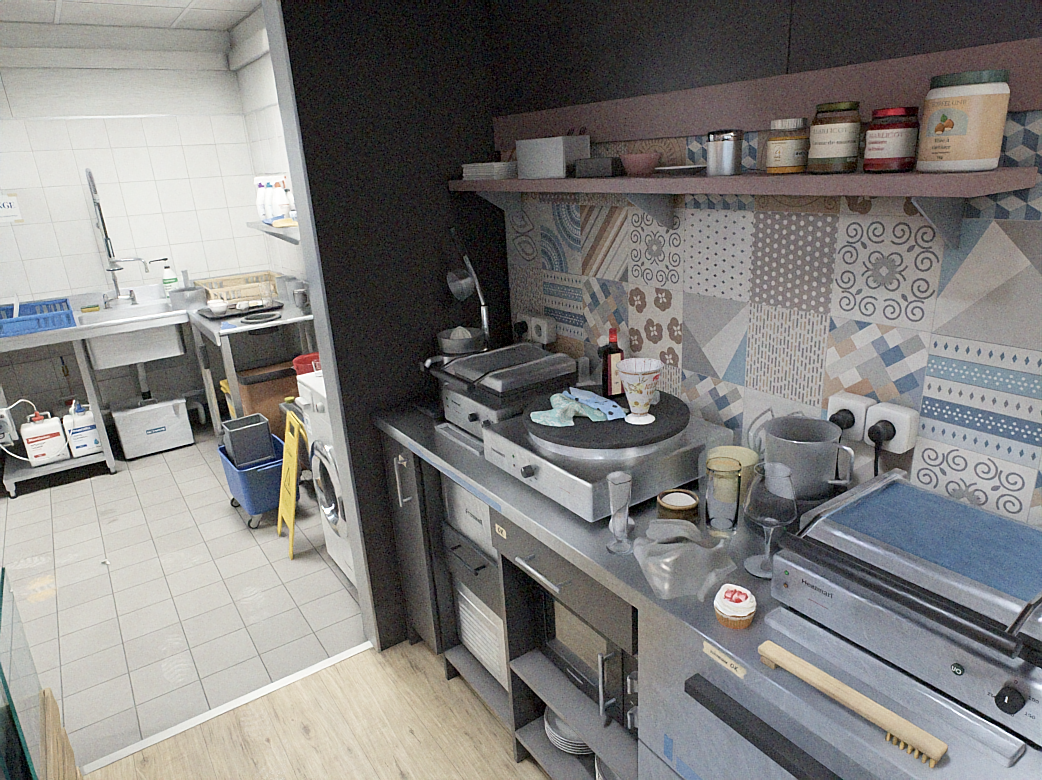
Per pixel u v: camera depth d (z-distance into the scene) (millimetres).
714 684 1142
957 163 1002
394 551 2393
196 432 4672
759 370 1573
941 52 1114
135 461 4252
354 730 2127
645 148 1701
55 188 4141
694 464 1570
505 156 2204
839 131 1143
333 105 1915
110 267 4052
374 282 2110
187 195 4543
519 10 1992
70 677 2428
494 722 2126
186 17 3988
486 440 1727
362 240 2056
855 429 1361
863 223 1293
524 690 1918
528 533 1554
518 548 1612
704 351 1698
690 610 1166
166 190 4468
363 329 2128
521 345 2064
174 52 4271
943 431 1261
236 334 4933
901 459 1341
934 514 1085
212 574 3002
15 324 3684
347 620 2645
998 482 1203
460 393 1933
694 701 1197
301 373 3498
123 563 3130
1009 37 1049
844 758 951
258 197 4050
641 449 1511
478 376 1874
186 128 4446
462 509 1999
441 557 2165
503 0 2042
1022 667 866
